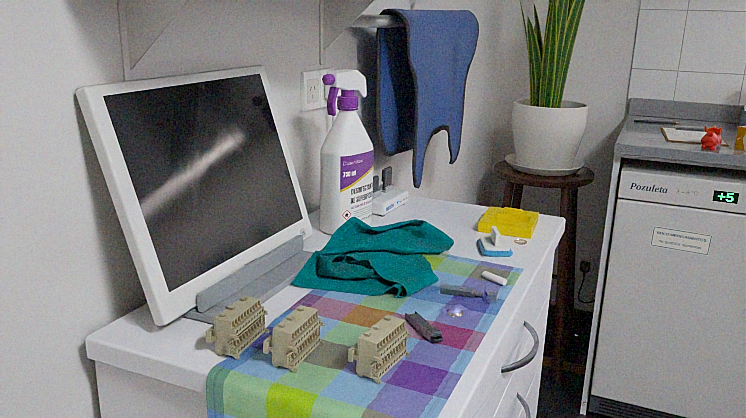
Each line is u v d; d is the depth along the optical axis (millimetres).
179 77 815
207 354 705
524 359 870
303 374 669
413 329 768
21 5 629
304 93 1135
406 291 843
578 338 2589
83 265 744
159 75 814
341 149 1033
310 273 911
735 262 1774
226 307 788
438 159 1929
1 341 660
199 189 812
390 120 1401
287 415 632
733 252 1770
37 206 677
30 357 695
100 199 754
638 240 1864
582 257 2526
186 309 758
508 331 789
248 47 978
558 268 2200
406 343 736
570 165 2189
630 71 2295
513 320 812
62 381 740
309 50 1146
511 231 1092
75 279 736
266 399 640
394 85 1402
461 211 1225
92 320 768
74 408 762
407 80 1468
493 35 2325
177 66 842
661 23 2210
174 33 828
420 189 1814
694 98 2227
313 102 1167
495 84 2455
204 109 846
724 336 1836
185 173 795
